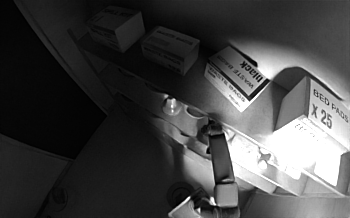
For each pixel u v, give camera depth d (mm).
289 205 837
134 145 1934
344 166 436
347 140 319
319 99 400
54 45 948
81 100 1540
